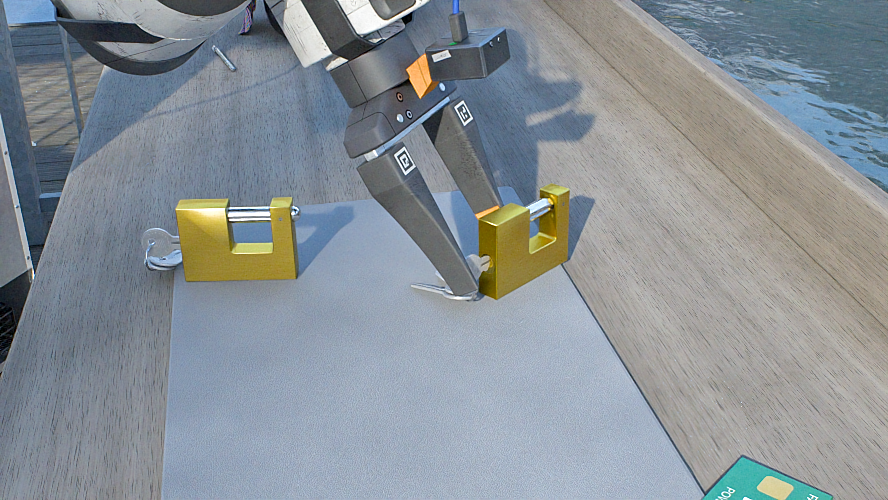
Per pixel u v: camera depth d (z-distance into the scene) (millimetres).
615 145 1093
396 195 744
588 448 651
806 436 665
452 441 660
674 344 761
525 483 624
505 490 619
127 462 656
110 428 687
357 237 910
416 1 703
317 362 741
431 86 759
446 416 683
